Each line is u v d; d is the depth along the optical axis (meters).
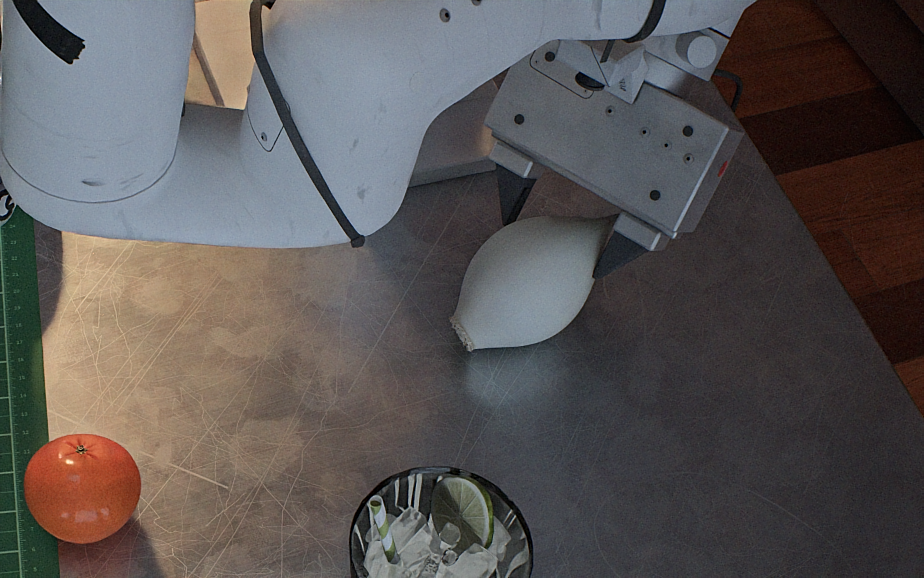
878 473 0.984
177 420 0.994
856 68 2.275
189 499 0.966
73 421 0.992
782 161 2.175
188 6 0.713
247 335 1.027
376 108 0.722
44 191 0.772
